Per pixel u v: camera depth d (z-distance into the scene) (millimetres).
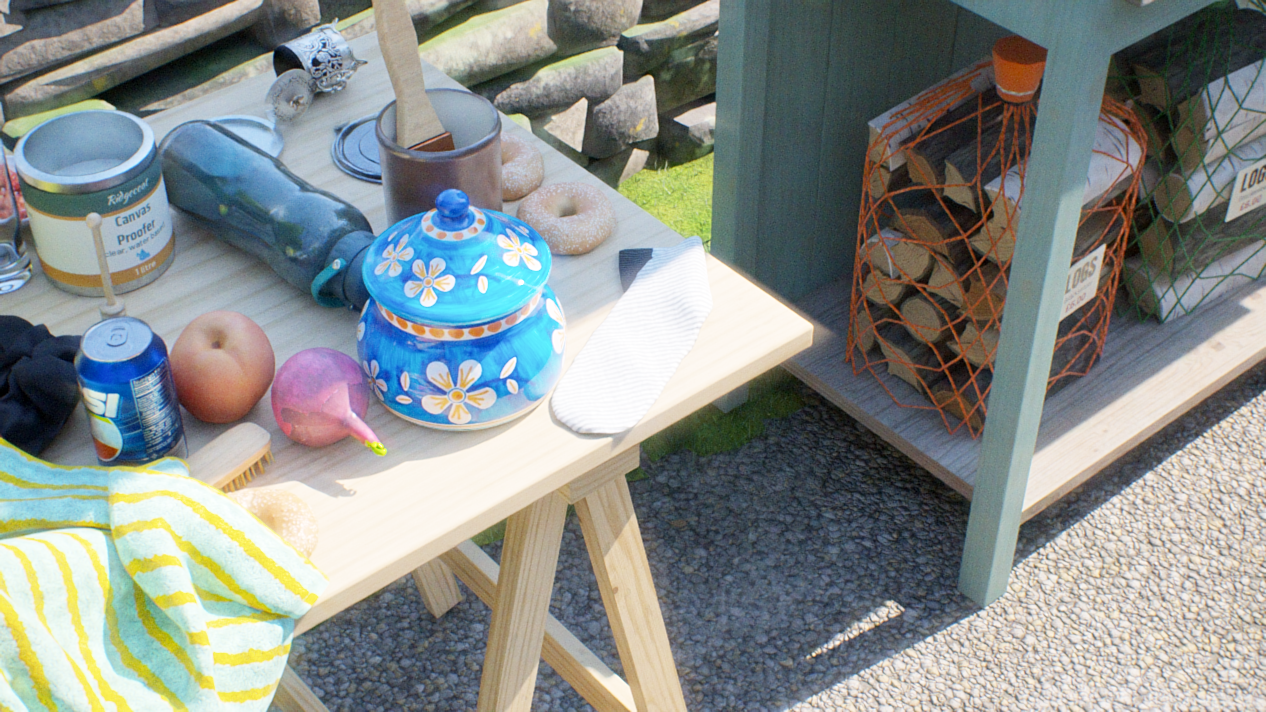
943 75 2494
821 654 2196
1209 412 2540
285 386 1297
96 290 1471
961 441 2304
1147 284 2483
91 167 1507
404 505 1292
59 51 2253
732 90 2210
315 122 1681
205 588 1209
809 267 2513
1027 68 2119
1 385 1352
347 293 1418
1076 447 2297
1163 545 2340
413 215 1465
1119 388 2385
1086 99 1796
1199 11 2307
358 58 1770
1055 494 2246
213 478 1273
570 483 1377
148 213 1456
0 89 2247
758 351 1426
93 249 1444
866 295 2370
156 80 2394
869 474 2440
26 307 1466
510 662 1513
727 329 1447
